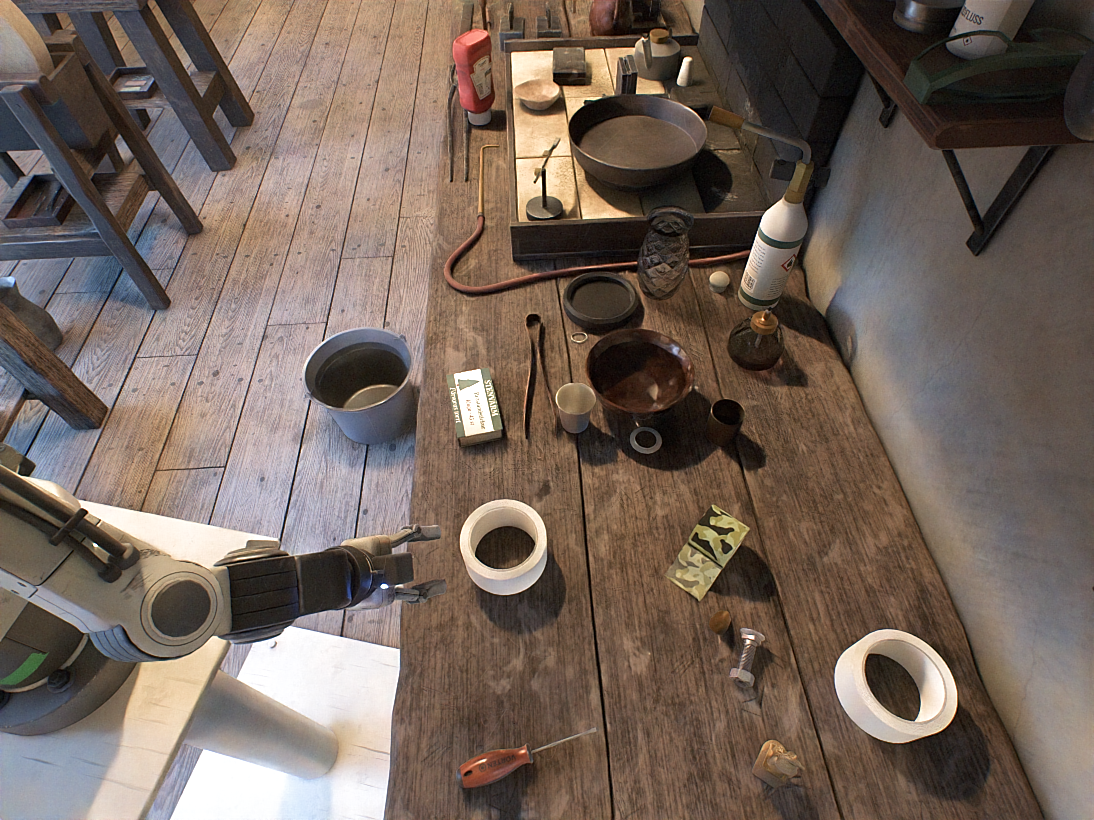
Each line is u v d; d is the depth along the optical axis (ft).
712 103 4.146
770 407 2.864
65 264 7.693
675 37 4.607
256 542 1.587
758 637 2.178
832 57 2.692
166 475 5.892
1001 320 2.039
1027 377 1.944
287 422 6.248
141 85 8.547
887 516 2.531
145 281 6.827
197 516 5.635
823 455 2.707
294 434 6.161
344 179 8.723
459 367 3.017
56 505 0.956
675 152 3.565
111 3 7.111
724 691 2.144
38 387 5.644
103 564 0.976
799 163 2.640
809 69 2.908
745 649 2.170
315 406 6.367
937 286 2.348
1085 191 1.709
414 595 1.711
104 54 8.558
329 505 5.694
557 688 2.151
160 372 6.650
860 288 2.891
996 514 2.108
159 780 1.980
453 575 2.395
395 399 5.679
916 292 2.476
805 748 2.038
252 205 8.389
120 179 7.063
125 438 6.148
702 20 4.509
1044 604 1.926
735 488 2.612
